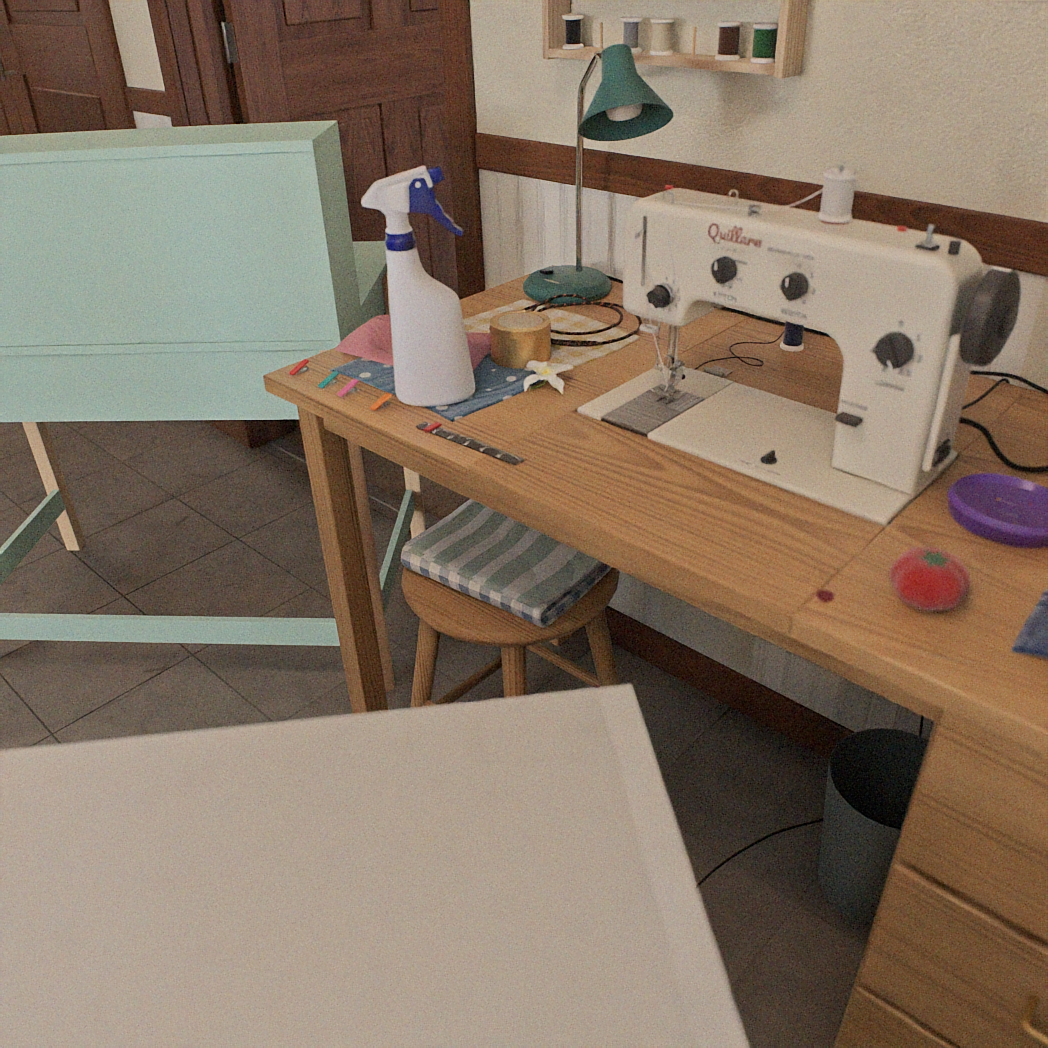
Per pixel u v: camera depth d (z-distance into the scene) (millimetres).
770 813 1533
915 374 854
